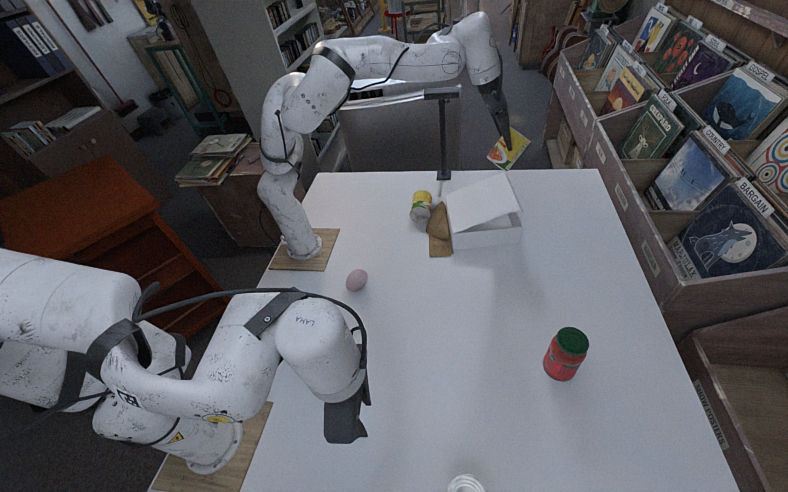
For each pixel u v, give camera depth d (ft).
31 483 5.039
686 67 5.713
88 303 1.030
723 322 3.519
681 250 4.079
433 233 3.794
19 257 1.069
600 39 7.082
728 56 4.991
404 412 2.568
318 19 8.493
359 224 4.126
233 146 6.622
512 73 13.695
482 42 2.388
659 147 4.750
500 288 3.254
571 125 6.910
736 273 3.344
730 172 3.706
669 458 2.196
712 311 3.496
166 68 13.390
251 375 1.066
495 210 3.404
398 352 2.912
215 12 6.389
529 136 10.240
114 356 0.973
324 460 2.403
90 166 5.549
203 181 6.223
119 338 0.998
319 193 4.667
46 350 1.501
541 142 9.939
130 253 5.286
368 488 2.260
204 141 6.918
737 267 3.344
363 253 3.778
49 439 5.464
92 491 4.876
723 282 3.164
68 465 5.157
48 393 1.510
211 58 10.562
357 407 1.479
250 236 7.873
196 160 6.632
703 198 3.980
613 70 6.657
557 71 8.112
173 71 13.711
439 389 2.658
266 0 7.197
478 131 10.779
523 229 3.766
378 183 4.679
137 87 13.105
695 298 3.383
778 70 4.543
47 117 7.644
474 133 10.720
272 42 6.646
